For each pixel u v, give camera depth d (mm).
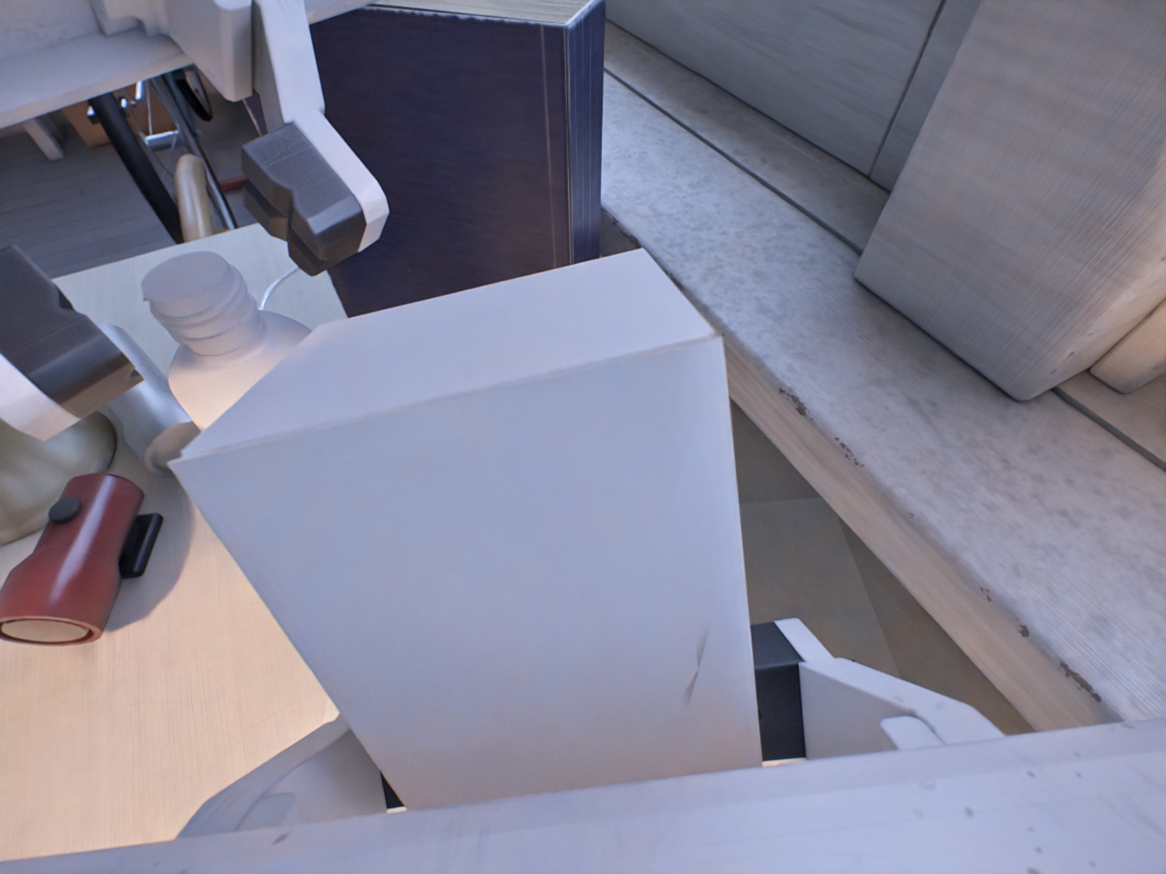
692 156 258
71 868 59
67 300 73
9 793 191
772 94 270
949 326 174
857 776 58
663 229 223
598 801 59
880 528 154
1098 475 149
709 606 66
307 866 55
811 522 246
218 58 93
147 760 196
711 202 234
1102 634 125
